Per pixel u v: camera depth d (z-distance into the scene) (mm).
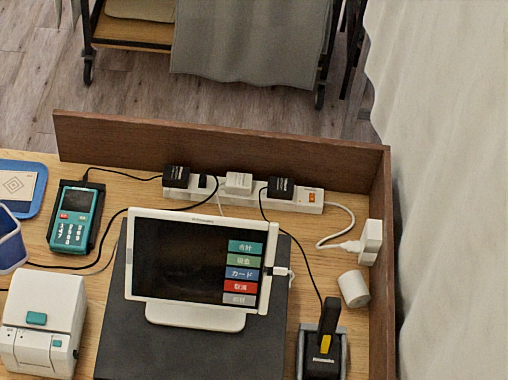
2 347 1392
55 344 1395
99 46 2998
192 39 2814
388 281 1478
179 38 2818
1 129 2955
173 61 2915
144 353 1419
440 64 1380
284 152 1690
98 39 2971
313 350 1488
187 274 1388
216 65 2907
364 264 1635
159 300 1415
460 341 1087
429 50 1467
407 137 1616
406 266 1480
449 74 1330
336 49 3345
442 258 1213
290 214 1742
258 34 2766
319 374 1476
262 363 1427
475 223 1063
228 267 1378
